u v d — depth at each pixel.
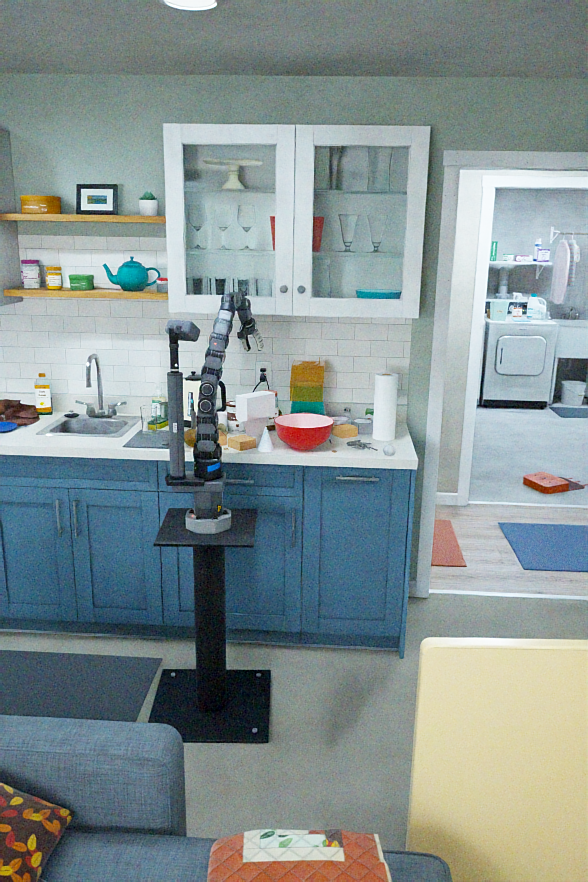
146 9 2.230
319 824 2.301
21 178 3.323
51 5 2.207
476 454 6.223
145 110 3.212
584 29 2.357
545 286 8.314
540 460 6.089
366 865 1.489
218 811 2.345
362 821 2.316
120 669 3.079
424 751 1.757
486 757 1.762
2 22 2.401
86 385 3.281
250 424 3.144
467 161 3.170
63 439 3.117
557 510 4.982
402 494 2.999
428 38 2.500
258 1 2.132
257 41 2.581
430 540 3.663
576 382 8.221
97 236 3.366
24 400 3.580
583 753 1.758
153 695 2.923
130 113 3.219
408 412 3.507
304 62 2.886
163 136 3.236
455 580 3.944
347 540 3.078
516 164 3.161
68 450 3.008
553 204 8.071
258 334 2.754
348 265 3.320
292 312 3.113
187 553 3.141
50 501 3.106
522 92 3.099
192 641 3.312
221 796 2.408
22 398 3.578
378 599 3.144
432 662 1.690
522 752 1.757
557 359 7.949
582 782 1.781
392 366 3.445
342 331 3.414
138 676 3.033
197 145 3.220
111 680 3.003
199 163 3.240
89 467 3.061
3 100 3.237
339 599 3.155
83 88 3.203
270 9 2.207
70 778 1.700
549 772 1.773
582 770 1.771
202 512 2.597
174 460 2.524
